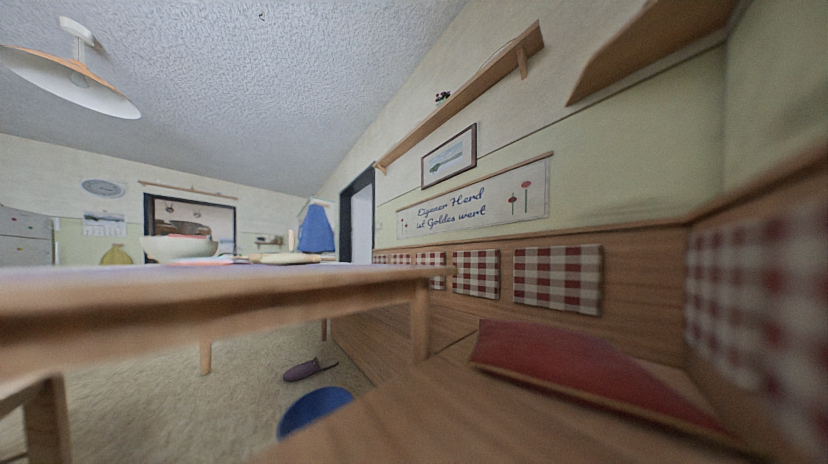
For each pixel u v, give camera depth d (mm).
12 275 136
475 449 230
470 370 397
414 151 1170
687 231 396
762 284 203
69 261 2006
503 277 700
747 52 323
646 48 420
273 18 925
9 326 139
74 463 475
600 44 524
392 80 1240
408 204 1218
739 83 341
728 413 266
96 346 164
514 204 700
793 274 150
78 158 2033
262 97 1373
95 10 897
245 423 594
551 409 293
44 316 148
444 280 915
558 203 599
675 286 408
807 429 137
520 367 342
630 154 481
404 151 1227
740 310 213
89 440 536
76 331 157
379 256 1409
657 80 448
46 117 1573
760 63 295
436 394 325
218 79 1237
